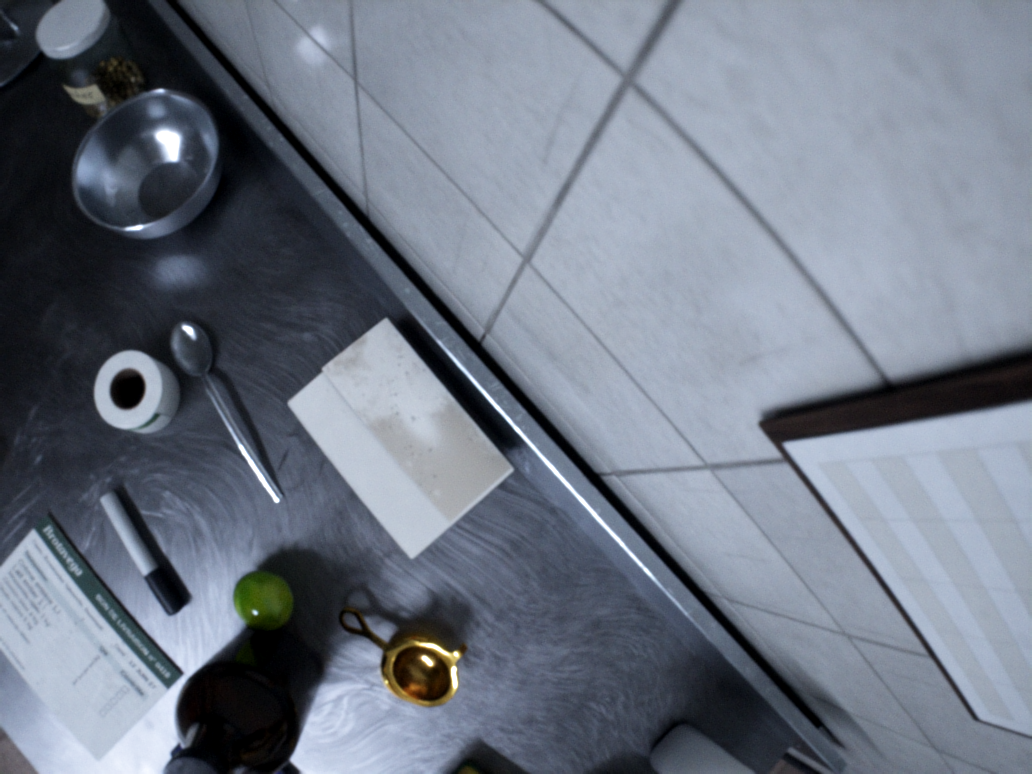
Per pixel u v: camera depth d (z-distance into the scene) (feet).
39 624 1.357
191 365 1.631
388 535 1.679
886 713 1.092
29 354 1.516
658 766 1.606
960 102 0.288
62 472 1.482
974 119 0.287
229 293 1.707
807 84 0.375
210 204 1.743
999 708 0.633
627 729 1.705
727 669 1.626
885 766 1.382
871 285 0.458
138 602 1.468
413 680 1.571
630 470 1.346
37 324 1.538
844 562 0.820
